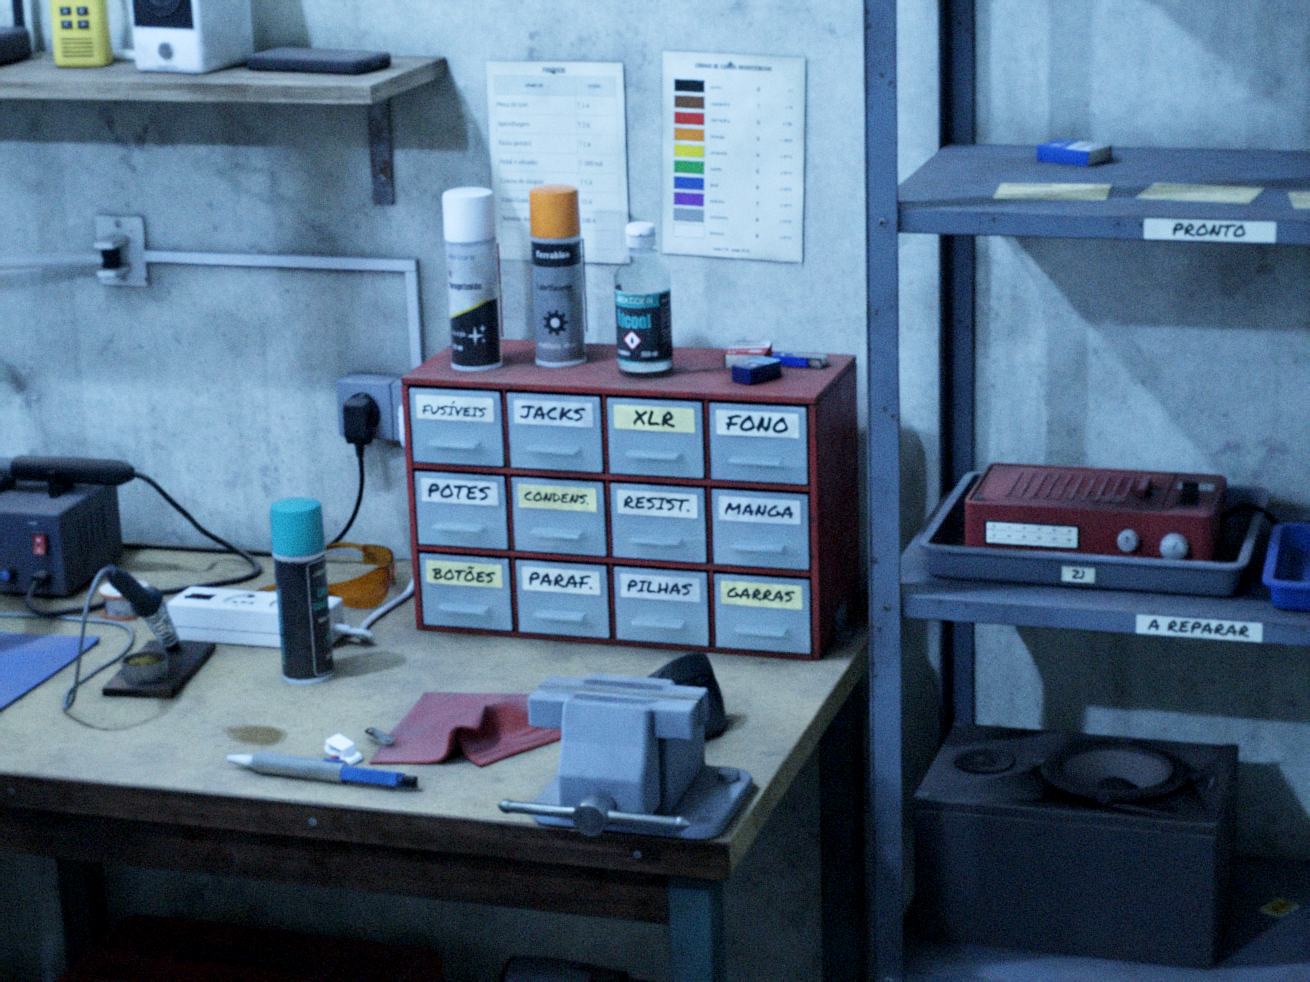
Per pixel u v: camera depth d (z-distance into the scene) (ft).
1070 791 8.559
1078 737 9.015
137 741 8.290
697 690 7.416
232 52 9.180
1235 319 8.760
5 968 11.031
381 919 10.415
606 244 9.327
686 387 8.664
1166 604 8.009
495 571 9.006
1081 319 8.912
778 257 9.155
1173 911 8.432
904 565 8.430
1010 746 8.960
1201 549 8.139
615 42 9.116
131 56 9.424
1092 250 8.834
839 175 9.017
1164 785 8.573
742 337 9.285
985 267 8.958
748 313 9.253
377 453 9.837
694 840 7.461
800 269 9.152
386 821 7.733
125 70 9.222
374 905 10.406
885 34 7.668
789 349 9.247
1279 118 8.534
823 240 9.098
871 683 8.260
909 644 9.429
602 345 9.235
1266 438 8.842
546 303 8.913
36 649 9.082
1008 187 8.061
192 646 8.992
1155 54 8.592
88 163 9.848
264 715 8.463
